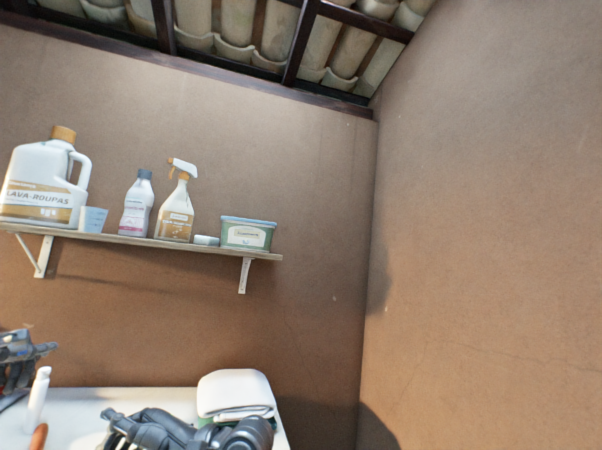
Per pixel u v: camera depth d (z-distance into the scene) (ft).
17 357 1.592
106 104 3.142
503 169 2.066
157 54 3.560
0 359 1.511
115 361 2.858
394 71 3.865
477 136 2.339
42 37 3.057
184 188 2.859
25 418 2.080
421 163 2.996
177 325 3.049
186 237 2.818
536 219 1.792
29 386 2.653
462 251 2.309
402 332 2.877
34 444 1.865
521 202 1.901
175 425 1.477
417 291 2.754
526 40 2.045
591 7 1.674
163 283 3.065
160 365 2.959
